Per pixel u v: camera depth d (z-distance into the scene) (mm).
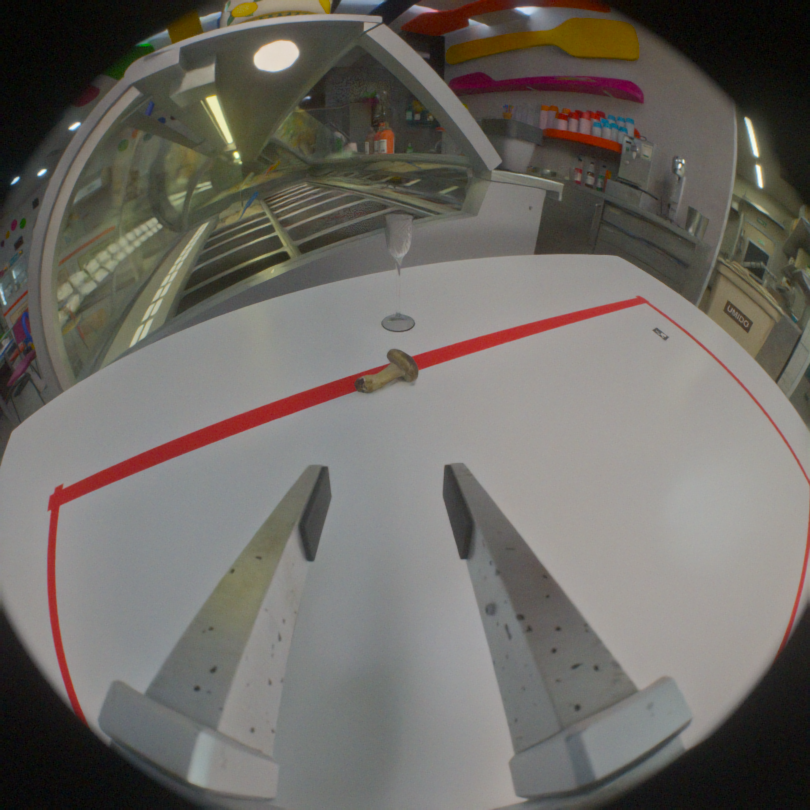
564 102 1465
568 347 348
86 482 190
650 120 928
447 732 99
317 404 273
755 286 638
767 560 114
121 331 633
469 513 73
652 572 156
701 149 713
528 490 215
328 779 69
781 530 127
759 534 141
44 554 116
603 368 322
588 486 214
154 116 2194
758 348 751
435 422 261
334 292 433
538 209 654
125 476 204
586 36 624
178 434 244
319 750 86
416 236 589
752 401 294
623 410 274
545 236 2043
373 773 76
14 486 147
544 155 2055
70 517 158
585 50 783
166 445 233
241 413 264
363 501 210
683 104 542
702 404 284
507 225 658
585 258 655
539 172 1847
